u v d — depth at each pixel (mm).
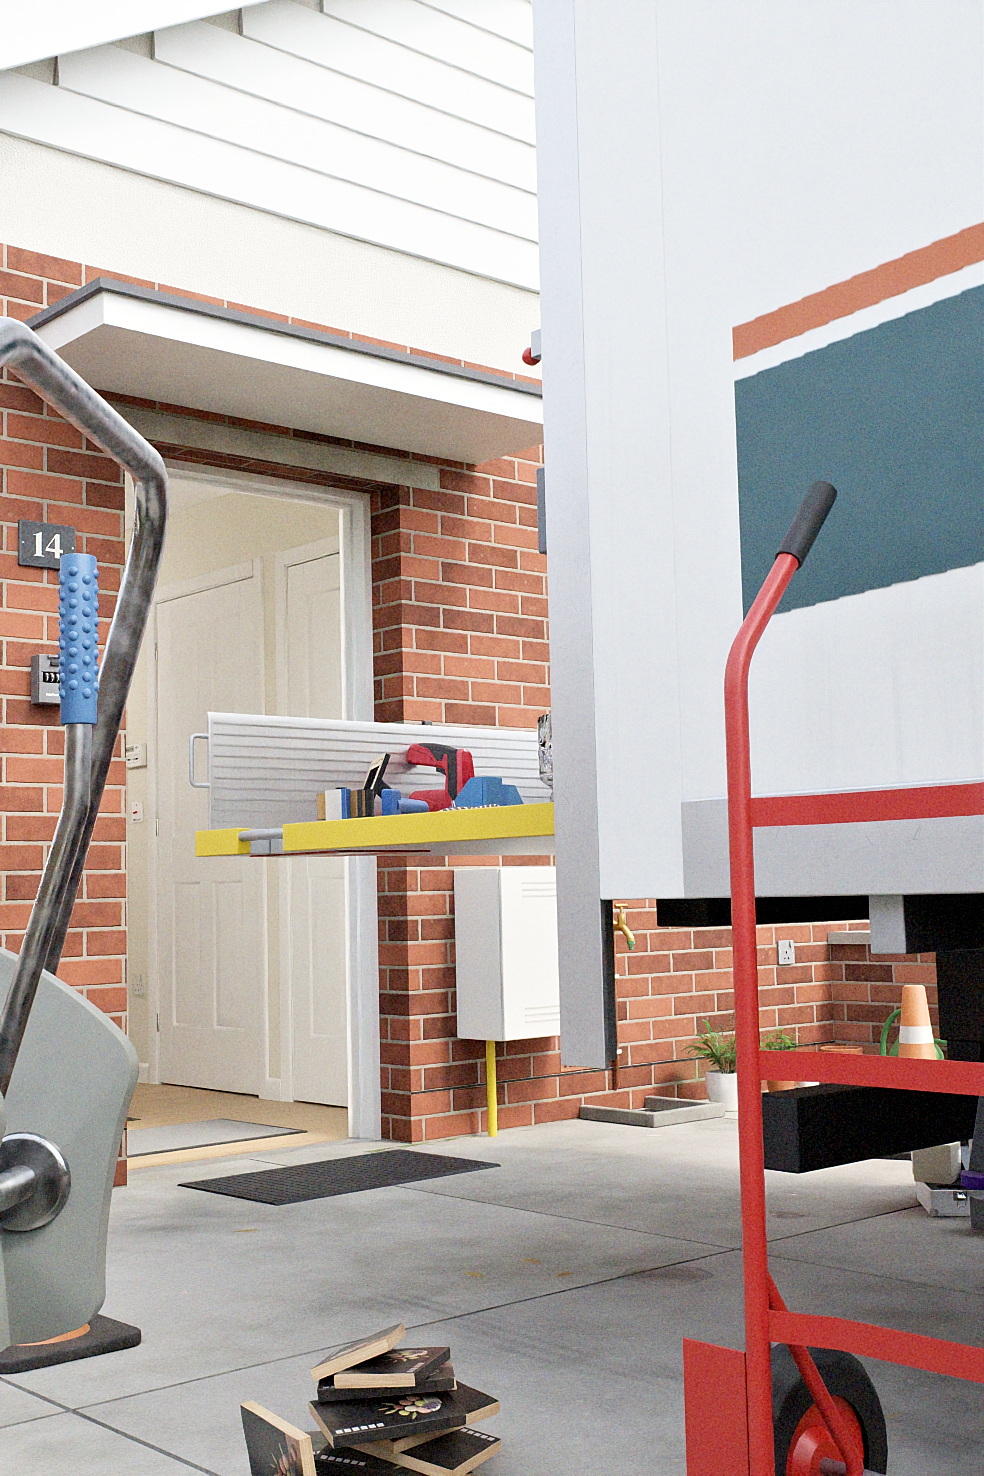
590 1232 3672
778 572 1826
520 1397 2487
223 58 4902
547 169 2465
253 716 3471
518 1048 5350
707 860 2162
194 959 6708
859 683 2003
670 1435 2299
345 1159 4732
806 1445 1796
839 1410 1838
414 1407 2117
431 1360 2170
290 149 5031
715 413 2194
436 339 5378
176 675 6912
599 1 2393
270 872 6323
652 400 2280
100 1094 957
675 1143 4927
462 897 5198
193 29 4846
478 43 5597
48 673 4342
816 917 2468
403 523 5221
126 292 4059
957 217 1930
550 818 2570
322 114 5121
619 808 2293
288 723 3521
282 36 5048
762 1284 1703
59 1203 948
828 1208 3884
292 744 3523
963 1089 1574
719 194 2205
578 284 2404
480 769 3864
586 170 2398
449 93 5485
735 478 2163
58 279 4501
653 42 2309
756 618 1792
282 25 5056
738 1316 2926
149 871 6967
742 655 1769
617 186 2349
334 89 5171
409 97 5364
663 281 2275
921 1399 2434
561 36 2455
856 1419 1851
